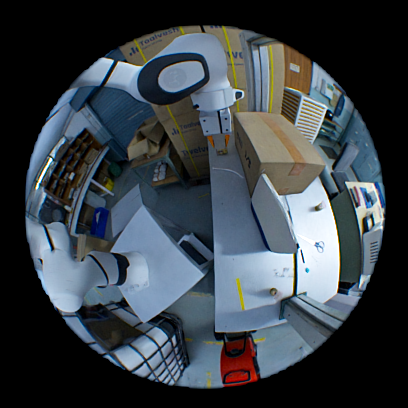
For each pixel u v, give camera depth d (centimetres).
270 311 22.2
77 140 89.2
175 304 89.3
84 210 150.0
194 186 142.6
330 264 20.2
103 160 202.4
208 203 128.9
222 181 46.9
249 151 31.3
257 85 23.1
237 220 39.2
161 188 155.2
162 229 41.9
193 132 75.2
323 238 26.1
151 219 43.5
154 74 5.3
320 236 27.0
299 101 37.6
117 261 24.3
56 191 67.5
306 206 33.6
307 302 13.8
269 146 24.8
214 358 41.3
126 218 150.3
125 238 43.1
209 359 40.8
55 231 7.6
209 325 71.9
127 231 44.3
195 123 67.5
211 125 22.8
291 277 25.6
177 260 34.7
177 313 83.7
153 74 5.2
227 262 34.2
